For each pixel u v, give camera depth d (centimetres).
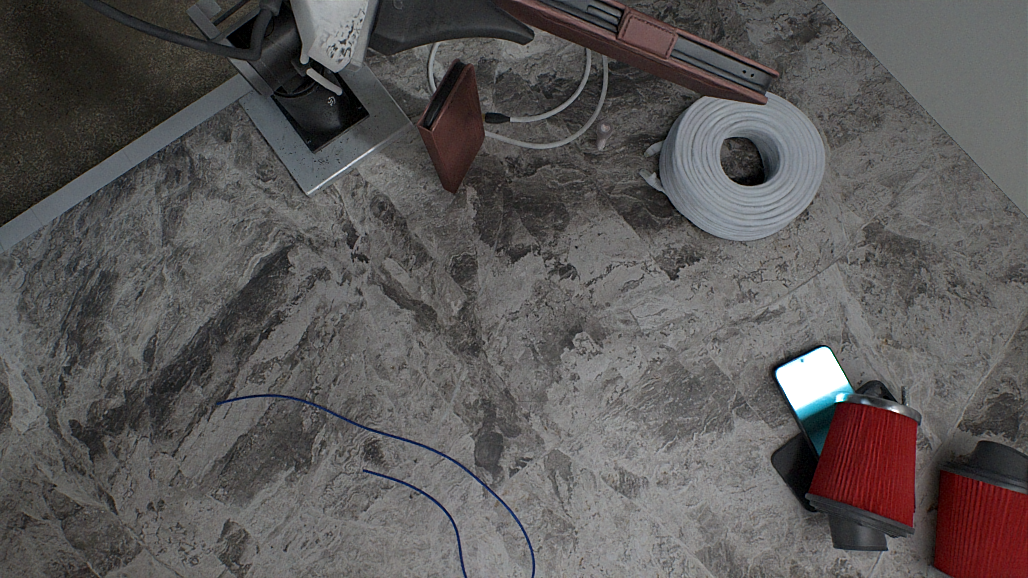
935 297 59.4
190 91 158.9
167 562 54.1
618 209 60.8
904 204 61.2
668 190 59.0
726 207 55.3
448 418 56.7
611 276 59.5
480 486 55.6
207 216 60.2
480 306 58.8
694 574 54.3
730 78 26.1
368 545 54.5
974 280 59.8
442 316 58.5
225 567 54.0
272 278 59.1
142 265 59.2
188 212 60.3
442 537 54.7
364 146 60.3
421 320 58.4
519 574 54.2
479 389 57.2
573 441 56.4
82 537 54.4
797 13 65.2
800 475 55.3
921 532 55.2
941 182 61.7
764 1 65.5
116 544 54.3
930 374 58.0
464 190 61.0
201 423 56.4
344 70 61.9
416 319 58.5
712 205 55.1
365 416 56.7
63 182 153.7
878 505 46.3
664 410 57.0
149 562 54.0
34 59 160.2
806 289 59.4
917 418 49.0
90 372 57.2
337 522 54.8
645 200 61.0
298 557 54.2
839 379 56.2
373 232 60.1
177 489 55.2
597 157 61.8
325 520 54.9
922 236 60.6
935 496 55.8
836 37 64.7
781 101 57.4
